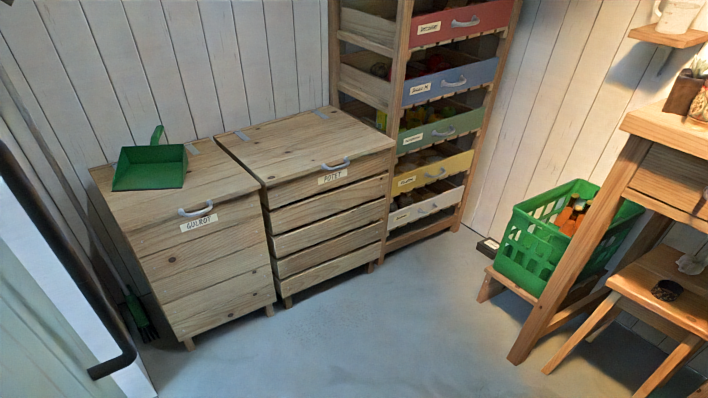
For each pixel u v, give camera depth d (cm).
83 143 134.6
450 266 193.4
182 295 140.6
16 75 115.2
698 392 102.2
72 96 124.9
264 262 150.2
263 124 155.3
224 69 141.7
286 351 162.4
